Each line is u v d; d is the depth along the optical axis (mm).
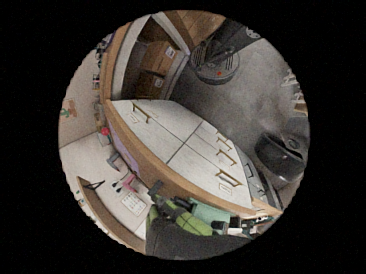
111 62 108
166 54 406
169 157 200
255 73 355
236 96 599
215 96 712
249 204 140
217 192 165
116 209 211
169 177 140
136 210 304
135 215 264
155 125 285
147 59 414
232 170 295
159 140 233
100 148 472
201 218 100
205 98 773
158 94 772
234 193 178
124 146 219
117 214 183
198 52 375
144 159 156
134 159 209
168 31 150
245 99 559
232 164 315
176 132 322
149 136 223
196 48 356
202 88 733
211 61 319
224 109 727
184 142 296
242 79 475
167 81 680
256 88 433
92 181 218
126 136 162
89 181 192
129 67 474
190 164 216
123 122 184
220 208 124
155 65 444
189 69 675
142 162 176
